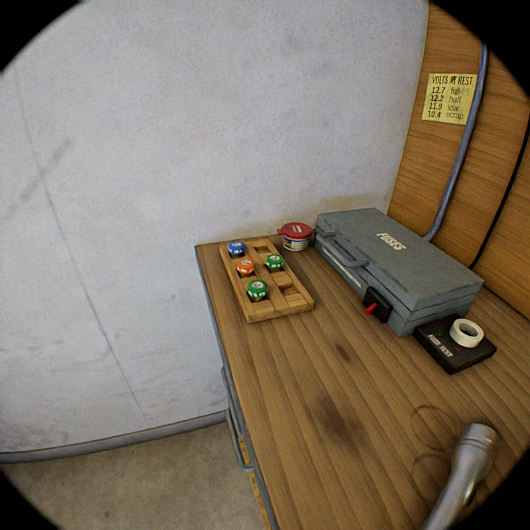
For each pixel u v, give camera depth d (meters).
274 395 0.351
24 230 0.540
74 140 0.483
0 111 0.410
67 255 0.600
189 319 0.815
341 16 0.489
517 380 0.355
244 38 0.472
